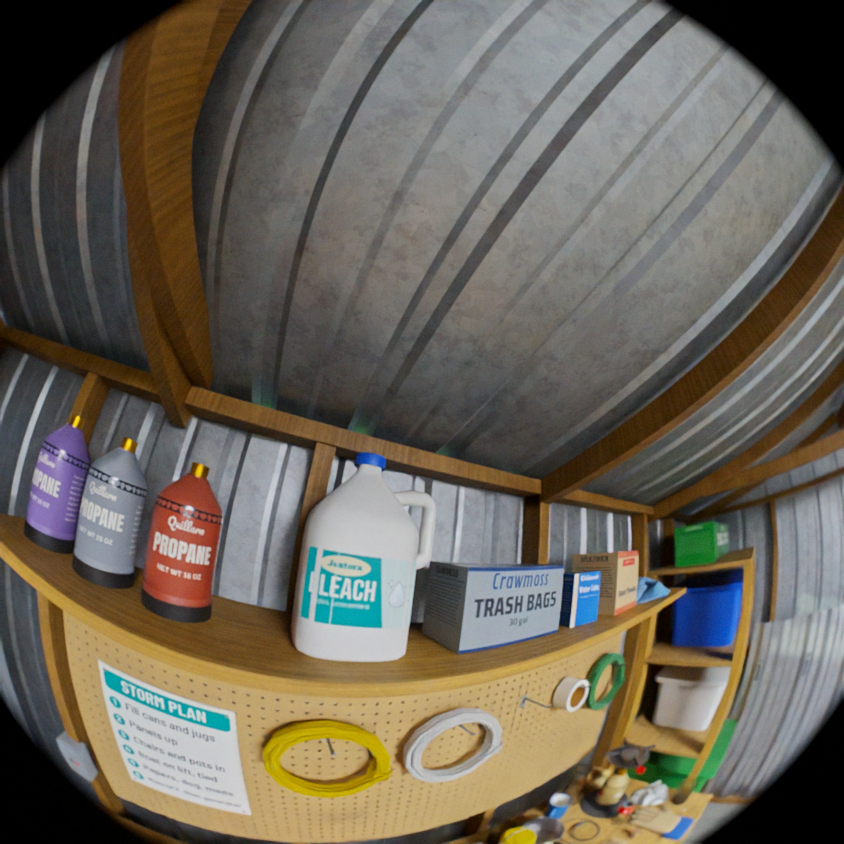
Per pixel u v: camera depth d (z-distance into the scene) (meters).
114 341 0.323
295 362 0.422
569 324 0.374
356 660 0.243
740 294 0.241
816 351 0.238
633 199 0.196
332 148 0.184
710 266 0.228
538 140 0.173
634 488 0.866
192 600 0.215
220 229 0.232
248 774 0.175
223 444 0.472
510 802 0.347
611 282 0.307
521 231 0.260
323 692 0.178
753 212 0.119
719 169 0.106
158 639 0.135
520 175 0.212
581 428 0.571
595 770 0.412
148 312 0.226
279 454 0.519
